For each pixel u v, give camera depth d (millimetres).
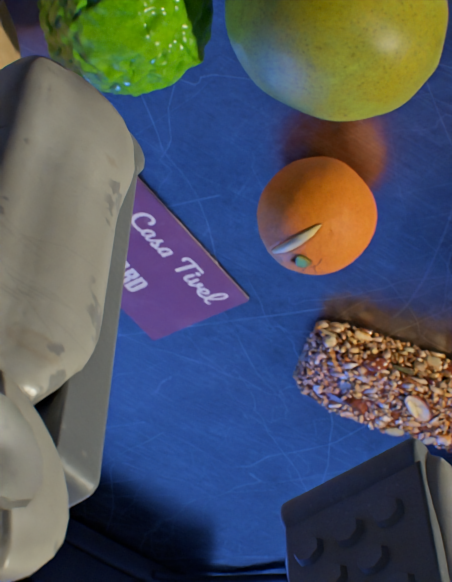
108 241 75
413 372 502
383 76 350
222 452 589
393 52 346
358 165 456
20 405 57
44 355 62
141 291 521
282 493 659
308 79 352
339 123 444
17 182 71
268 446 579
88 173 77
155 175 478
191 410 572
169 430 585
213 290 513
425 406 506
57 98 79
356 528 104
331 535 107
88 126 80
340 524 106
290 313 516
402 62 349
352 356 501
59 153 76
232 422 572
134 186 85
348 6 338
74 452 61
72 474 61
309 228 430
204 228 492
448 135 438
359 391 511
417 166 451
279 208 435
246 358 540
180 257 503
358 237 436
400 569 99
